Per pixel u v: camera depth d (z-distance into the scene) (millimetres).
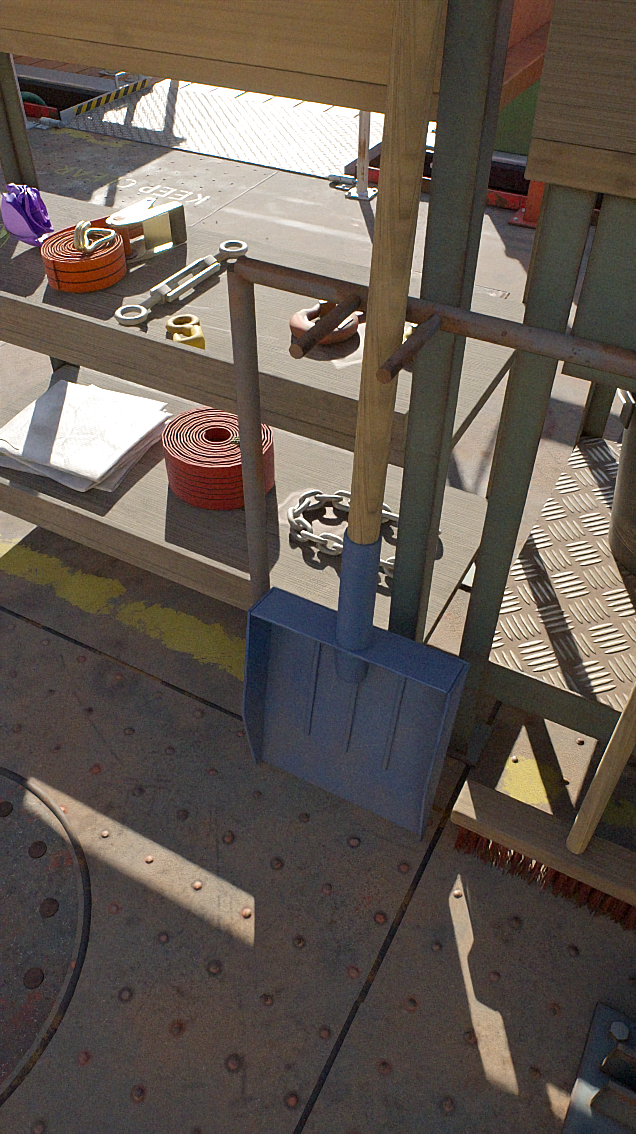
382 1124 915
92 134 3294
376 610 1245
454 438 955
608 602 1203
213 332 1119
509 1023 988
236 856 1136
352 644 966
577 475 1415
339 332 1082
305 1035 978
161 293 1159
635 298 705
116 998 1006
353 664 993
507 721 1297
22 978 1018
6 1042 968
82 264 1160
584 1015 994
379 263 687
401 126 618
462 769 1235
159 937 1058
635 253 682
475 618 1046
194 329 1075
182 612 1460
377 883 1110
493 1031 982
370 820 1175
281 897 1096
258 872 1120
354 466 824
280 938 1058
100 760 1245
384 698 1063
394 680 1041
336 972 1029
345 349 1087
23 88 3891
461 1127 913
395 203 653
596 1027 975
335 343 1098
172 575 1309
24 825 1164
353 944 1053
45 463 1446
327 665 1083
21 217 1241
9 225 1262
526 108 3010
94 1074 948
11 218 1249
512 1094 935
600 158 641
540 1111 924
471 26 626
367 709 1087
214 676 1359
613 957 1042
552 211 692
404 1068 954
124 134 3276
